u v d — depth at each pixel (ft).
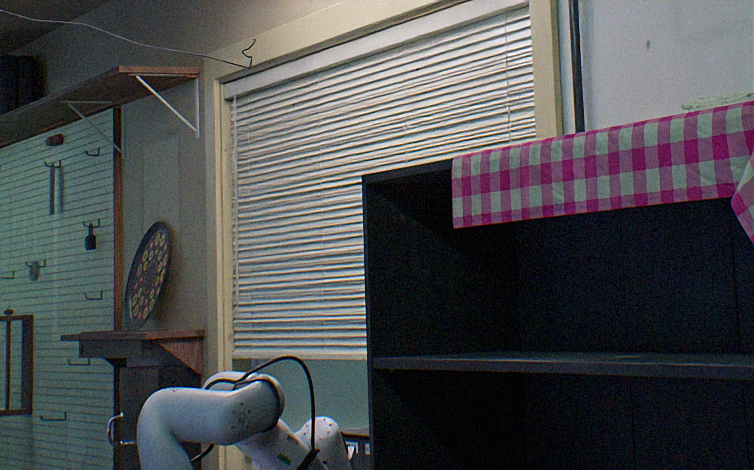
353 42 14.286
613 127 8.877
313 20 14.820
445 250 11.500
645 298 10.431
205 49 17.151
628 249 10.601
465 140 12.742
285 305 15.403
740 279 9.667
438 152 13.059
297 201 15.254
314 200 14.978
